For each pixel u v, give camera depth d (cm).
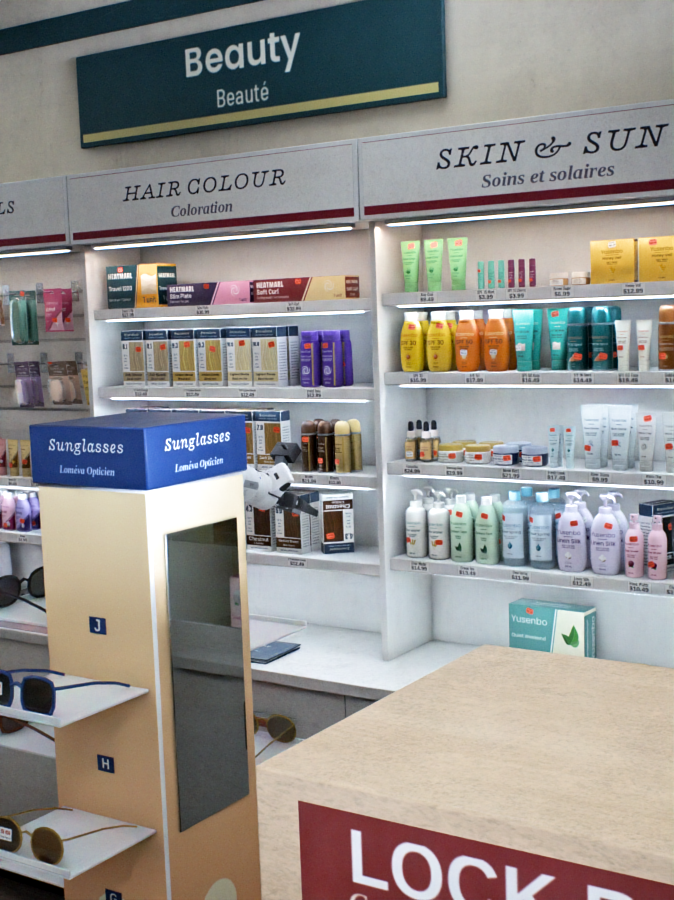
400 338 315.4
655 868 75.9
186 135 371.3
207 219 332.7
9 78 408.8
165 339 357.0
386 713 103.5
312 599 363.1
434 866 84.7
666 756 91.4
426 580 337.9
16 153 411.1
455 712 103.1
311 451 334.3
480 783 87.5
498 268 297.2
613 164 270.0
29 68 403.4
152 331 359.5
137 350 363.4
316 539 345.7
